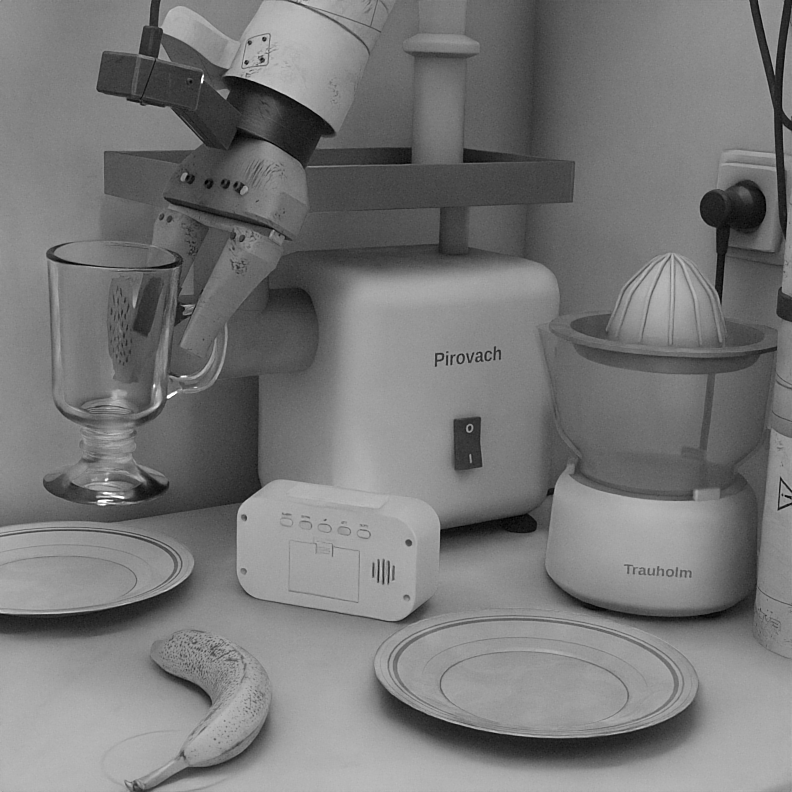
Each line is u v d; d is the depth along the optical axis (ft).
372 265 3.655
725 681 3.066
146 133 3.870
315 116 2.903
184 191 2.968
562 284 4.501
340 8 2.867
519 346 3.787
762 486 3.925
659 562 3.307
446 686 2.960
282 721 2.822
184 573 3.420
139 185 3.469
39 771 2.600
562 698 2.921
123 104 3.820
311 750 2.710
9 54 3.634
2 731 2.745
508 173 3.659
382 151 4.043
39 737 2.726
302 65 2.844
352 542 3.320
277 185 2.789
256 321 3.546
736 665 3.148
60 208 3.783
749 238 3.815
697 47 3.959
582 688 2.970
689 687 2.888
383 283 3.556
